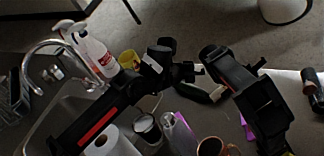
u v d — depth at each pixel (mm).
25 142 1761
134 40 3674
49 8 4710
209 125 1349
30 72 2191
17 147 1766
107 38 3923
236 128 1288
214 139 1190
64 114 1906
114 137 1172
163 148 1372
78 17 4531
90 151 1178
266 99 815
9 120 1953
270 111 798
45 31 4713
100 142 1217
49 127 1847
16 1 4982
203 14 3458
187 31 3393
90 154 1169
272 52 2765
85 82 1762
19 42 4856
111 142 1163
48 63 2164
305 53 2616
